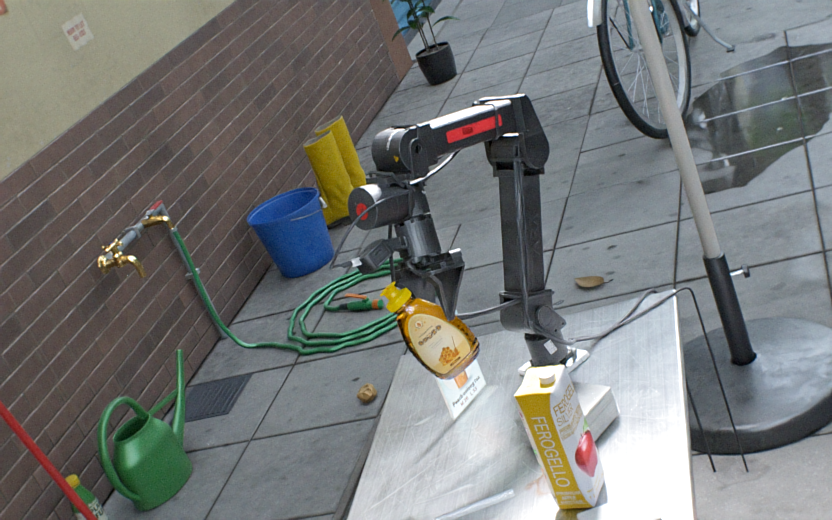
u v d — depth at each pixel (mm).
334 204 4547
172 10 4216
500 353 2032
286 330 3878
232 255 4231
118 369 3458
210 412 3526
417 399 1993
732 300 2509
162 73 4057
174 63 4147
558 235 3782
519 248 1775
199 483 3165
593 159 4264
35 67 3404
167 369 3697
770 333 2670
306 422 3257
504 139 1827
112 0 3863
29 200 3249
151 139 3899
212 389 3667
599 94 4901
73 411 3227
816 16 4799
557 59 5605
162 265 3796
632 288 3268
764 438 2411
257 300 4216
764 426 2406
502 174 1832
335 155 4457
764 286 3022
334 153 4453
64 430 3175
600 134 4466
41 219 3280
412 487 1759
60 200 3378
